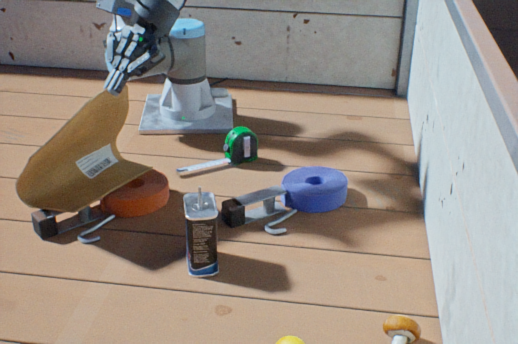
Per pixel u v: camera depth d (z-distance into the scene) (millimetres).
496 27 2924
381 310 937
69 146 1117
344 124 1504
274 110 1577
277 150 1382
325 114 1554
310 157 1355
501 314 588
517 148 564
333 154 1369
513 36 2930
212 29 1688
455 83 936
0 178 1260
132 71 1056
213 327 900
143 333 888
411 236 1103
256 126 1488
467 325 727
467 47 841
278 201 1203
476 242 715
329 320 915
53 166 1135
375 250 1066
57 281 984
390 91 1691
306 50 1678
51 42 1770
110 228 1114
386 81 1685
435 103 1129
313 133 1459
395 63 1660
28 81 1720
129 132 1451
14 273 1005
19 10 1740
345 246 1075
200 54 1440
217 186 1244
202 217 947
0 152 1357
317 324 908
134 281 986
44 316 915
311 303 949
